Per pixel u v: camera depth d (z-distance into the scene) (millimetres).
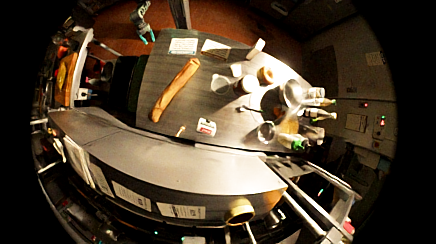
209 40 358
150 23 898
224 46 370
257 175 274
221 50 373
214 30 1086
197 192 173
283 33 1195
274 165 451
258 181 242
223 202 186
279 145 501
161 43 330
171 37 330
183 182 191
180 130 365
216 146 467
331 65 686
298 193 218
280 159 499
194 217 188
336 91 681
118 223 558
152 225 770
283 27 1167
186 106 400
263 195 203
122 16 690
